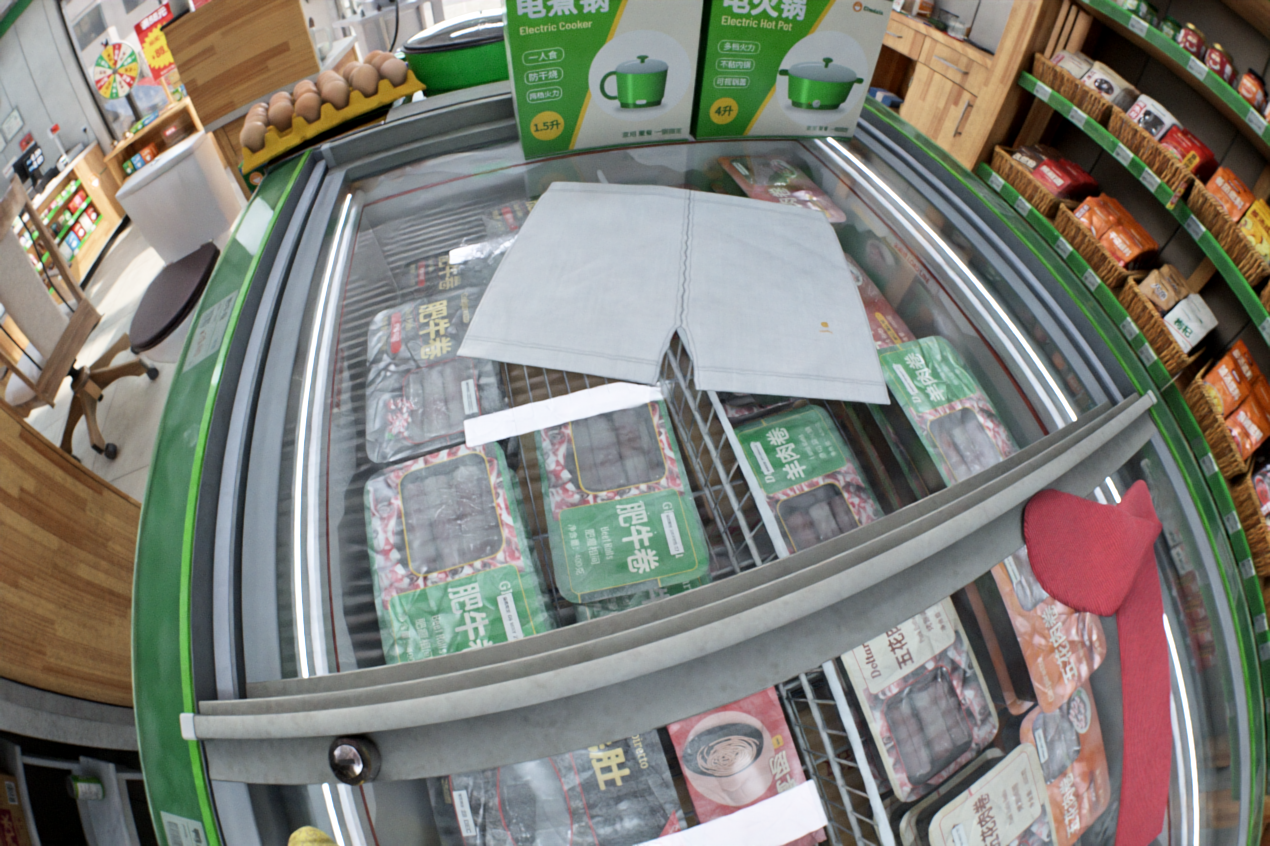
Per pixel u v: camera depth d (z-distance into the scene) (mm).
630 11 334
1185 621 211
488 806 290
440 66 525
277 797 171
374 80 475
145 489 1062
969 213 442
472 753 171
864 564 203
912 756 317
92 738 378
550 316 332
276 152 446
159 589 194
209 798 132
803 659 196
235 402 283
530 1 303
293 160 467
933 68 1214
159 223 922
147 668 168
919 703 343
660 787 316
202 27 552
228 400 277
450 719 166
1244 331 545
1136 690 159
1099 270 876
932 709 331
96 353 1410
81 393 1005
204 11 516
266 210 400
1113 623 309
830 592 196
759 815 292
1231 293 567
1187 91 422
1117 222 826
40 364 738
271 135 430
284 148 450
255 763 152
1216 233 437
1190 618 211
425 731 174
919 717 328
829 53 407
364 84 469
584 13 327
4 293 468
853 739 281
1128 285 786
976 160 1159
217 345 292
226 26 598
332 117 470
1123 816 113
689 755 330
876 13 357
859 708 363
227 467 255
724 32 370
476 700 170
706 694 189
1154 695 153
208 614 201
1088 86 634
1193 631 204
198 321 319
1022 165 1048
